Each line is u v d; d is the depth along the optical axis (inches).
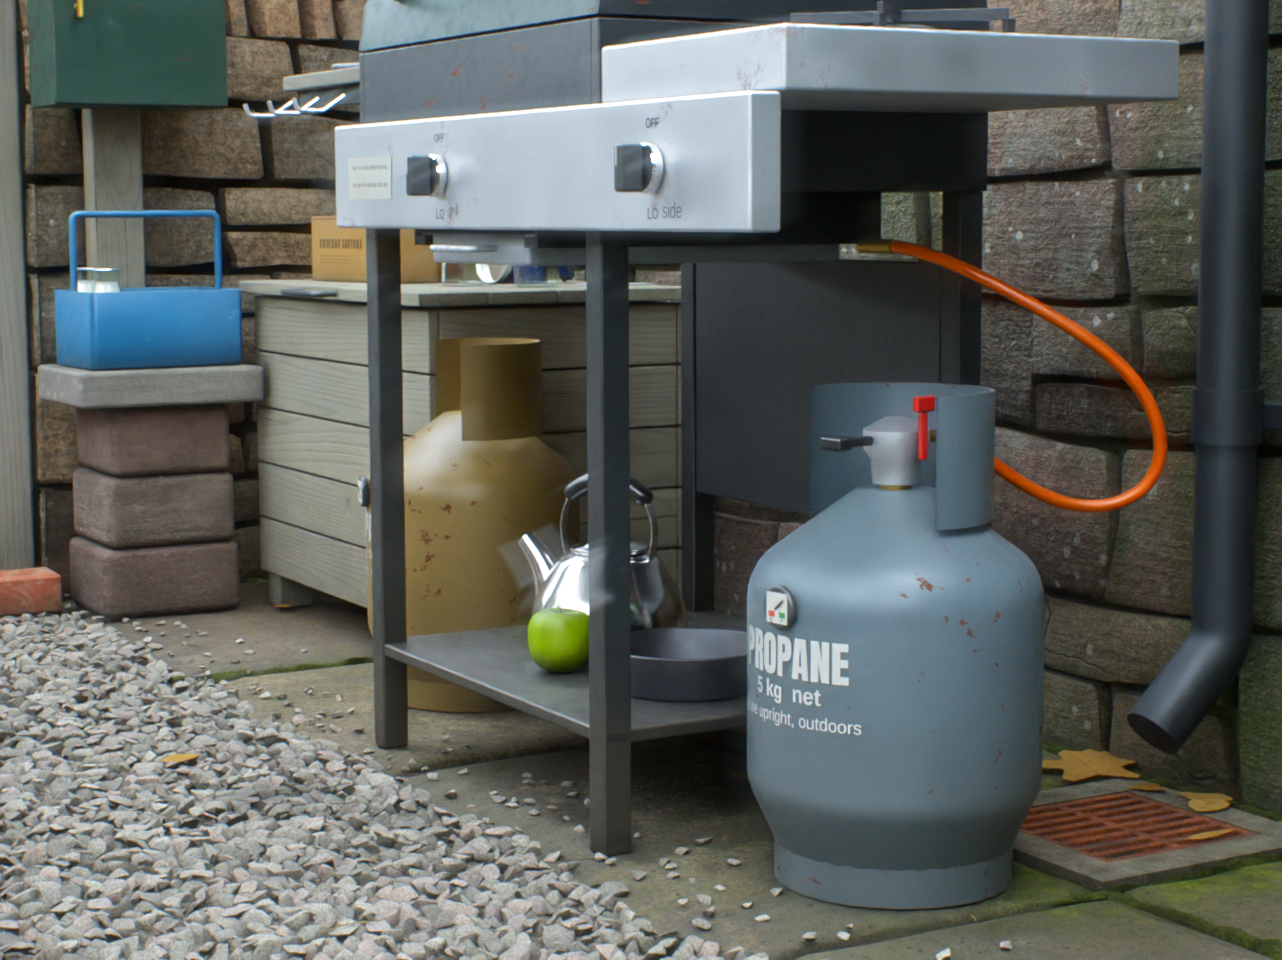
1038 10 114.47
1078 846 97.90
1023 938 85.57
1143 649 110.16
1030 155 115.27
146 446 152.32
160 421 152.63
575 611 108.54
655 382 140.39
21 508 162.06
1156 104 107.49
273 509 156.07
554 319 136.54
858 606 86.87
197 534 154.66
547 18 95.84
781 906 89.51
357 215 110.96
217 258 157.64
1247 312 99.68
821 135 97.89
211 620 152.84
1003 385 118.95
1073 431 113.91
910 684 86.79
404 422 136.24
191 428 153.73
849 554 88.29
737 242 103.22
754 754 91.55
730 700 101.71
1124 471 110.75
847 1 97.89
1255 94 98.66
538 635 107.20
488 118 98.05
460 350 130.44
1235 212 99.12
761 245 105.54
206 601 155.43
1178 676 100.82
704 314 121.51
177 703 127.90
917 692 86.83
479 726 121.13
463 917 87.92
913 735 87.02
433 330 132.71
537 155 94.35
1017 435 117.55
